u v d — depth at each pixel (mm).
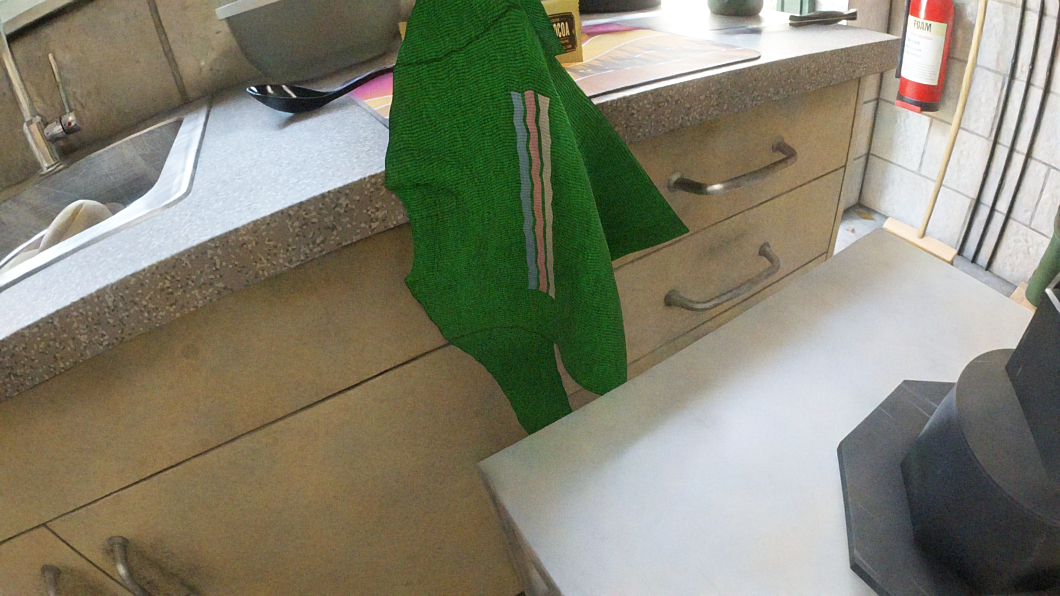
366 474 488
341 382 420
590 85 386
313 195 295
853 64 477
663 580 260
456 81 304
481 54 304
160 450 361
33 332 236
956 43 1258
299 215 295
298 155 361
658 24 593
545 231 367
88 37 571
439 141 313
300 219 297
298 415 414
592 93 368
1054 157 1107
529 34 301
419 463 517
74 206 398
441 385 477
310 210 297
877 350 363
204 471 392
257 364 372
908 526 244
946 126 1420
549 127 321
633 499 303
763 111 502
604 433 345
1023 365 211
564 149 324
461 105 312
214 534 431
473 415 519
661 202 399
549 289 397
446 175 323
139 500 371
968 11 1169
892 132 1625
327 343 395
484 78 311
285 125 441
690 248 553
